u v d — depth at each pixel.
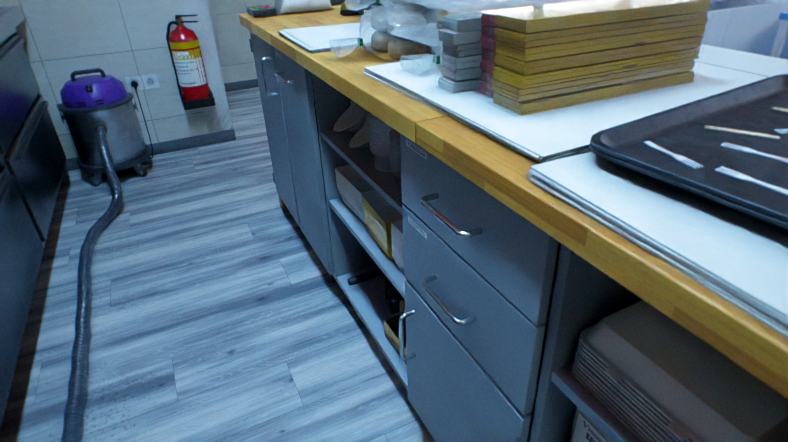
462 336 0.878
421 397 1.162
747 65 0.997
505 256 0.689
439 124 0.785
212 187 2.649
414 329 1.091
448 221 0.747
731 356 0.394
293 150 1.760
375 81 1.023
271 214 2.375
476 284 0.784
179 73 2.810
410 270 1.026
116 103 2.560
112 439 1.323
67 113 2.508
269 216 2.358
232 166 2.885
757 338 0.371
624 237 0.487
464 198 0.752
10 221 1.605
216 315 1.750
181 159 2.998
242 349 1.602
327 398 1.424
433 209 0.781
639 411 0.587
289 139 1.776
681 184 0.504
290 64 1.501
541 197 0.564
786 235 0.456
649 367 0.575
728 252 0.436
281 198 2.237
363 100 0.983
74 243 2.193
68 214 2.430
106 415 1.390
